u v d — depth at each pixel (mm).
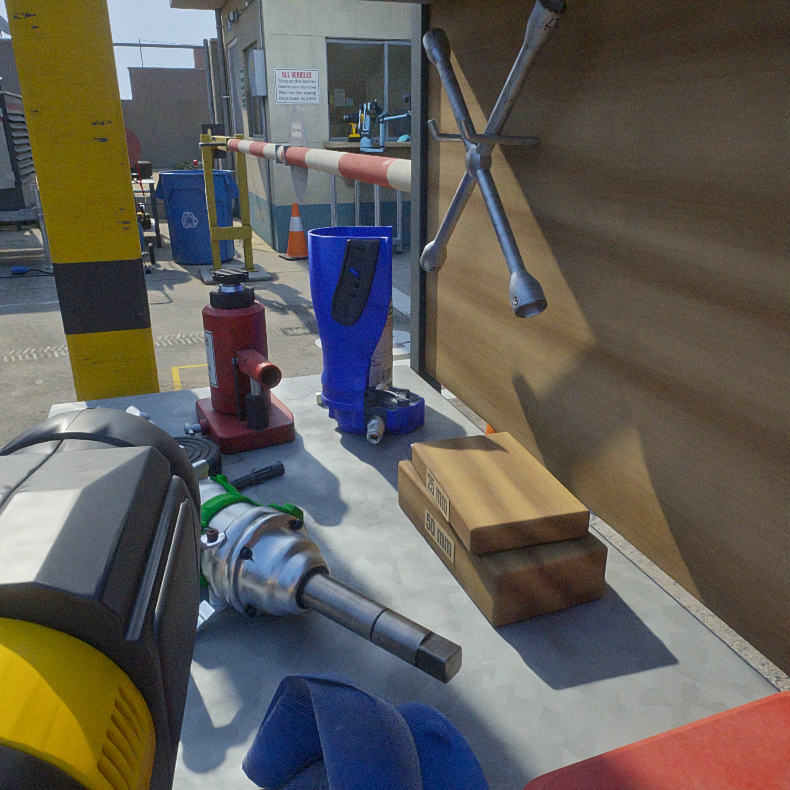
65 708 145
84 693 152
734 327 483
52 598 159
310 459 794
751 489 487
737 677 480
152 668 170
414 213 1006
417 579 583
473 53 798
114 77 946
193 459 732
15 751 131
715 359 503
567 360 688
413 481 645
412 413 852
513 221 757
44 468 215
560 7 572
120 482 209
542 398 744
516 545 533
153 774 182
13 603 158
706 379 514
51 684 148
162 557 199
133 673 170
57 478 206
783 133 429
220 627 528
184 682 208
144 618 174
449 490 572
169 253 6827
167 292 5215
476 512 539
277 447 824
